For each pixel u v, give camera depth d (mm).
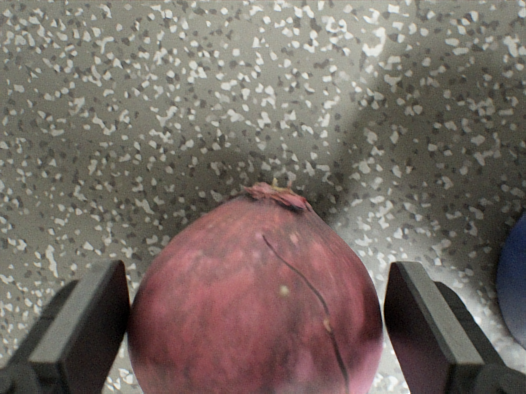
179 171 160
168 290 101
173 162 160
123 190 164
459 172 148
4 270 174
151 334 99
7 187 170
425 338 89
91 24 157
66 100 162
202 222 115
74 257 170
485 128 145
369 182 152
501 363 83
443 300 95
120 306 110
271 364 90
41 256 172
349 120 150
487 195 148
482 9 141
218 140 157
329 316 96
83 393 87
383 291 156
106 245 167
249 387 90
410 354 98
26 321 176
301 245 104
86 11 157
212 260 100
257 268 97
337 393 98
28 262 173
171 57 155
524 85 142
